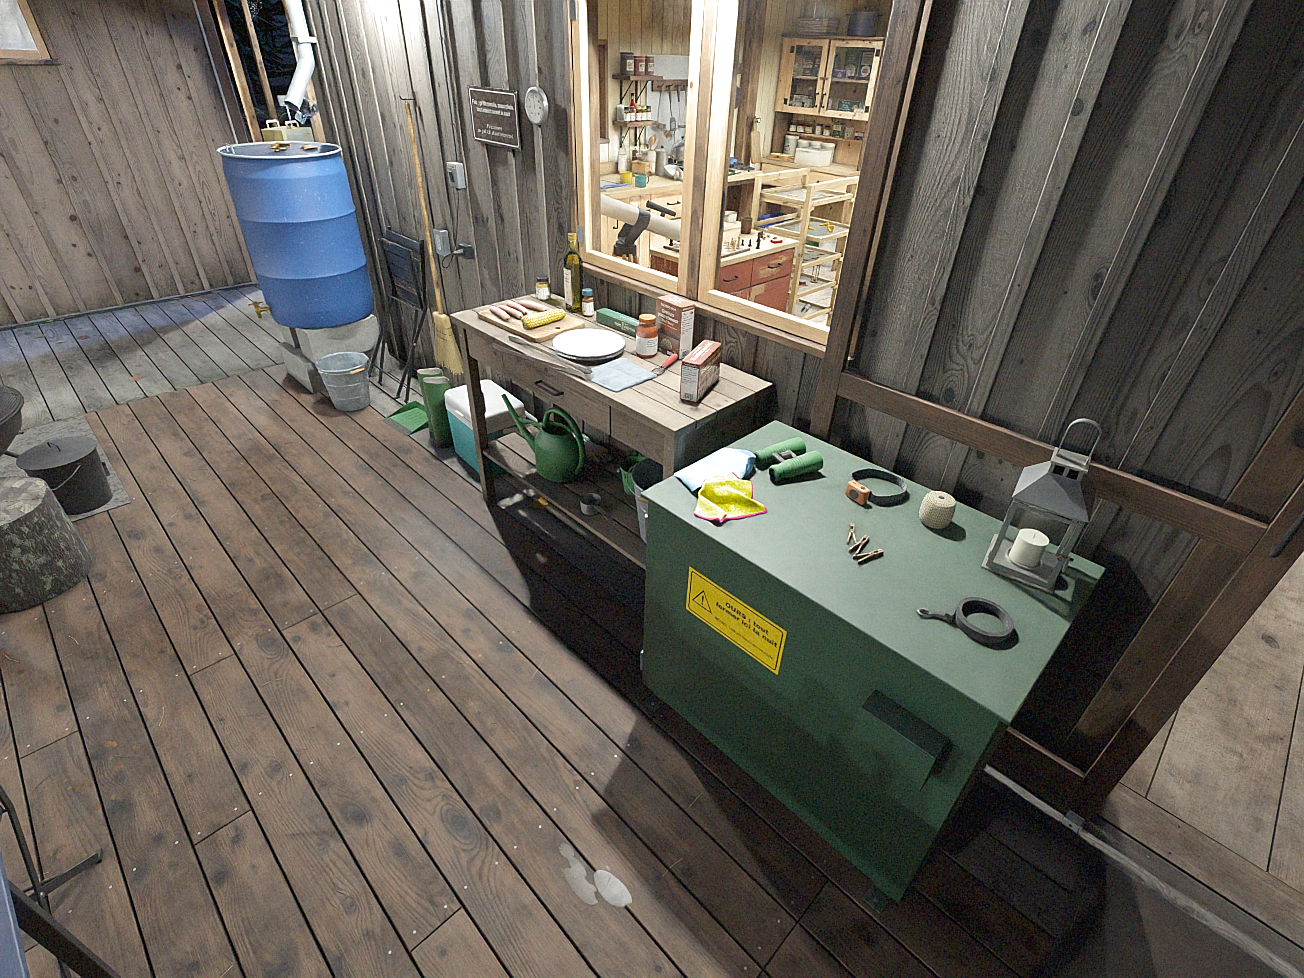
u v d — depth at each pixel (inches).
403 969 57.20
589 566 102.08
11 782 69.92
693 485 63.64
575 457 99.85
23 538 87.12
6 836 65.29
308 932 59.29
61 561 92.11
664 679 75.86
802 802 65.23
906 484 64.87
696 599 64.72
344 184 133.55
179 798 69.12
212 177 191.70
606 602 95.65
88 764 72.02
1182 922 62.39
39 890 51.94
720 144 72.92
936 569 55.68
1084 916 62.52
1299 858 68.08
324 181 128.07
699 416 72.34
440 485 119.07
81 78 164.27
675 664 72.69
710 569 61.16
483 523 110.19
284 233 128.35
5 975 32.92
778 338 76.24
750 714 65.80
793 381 78.07
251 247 132.15
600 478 103.26
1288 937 61.82
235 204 128.38
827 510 62.30
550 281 105.95
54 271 175.91
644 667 78.27
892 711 49.91
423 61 107.54
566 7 80.62
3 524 84.93
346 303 140.77
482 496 116.68
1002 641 48.98
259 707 78.76
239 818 67.62
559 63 85.79
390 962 57.59
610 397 75.47
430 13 101.26
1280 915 63.41
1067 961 59.33
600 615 93.44
